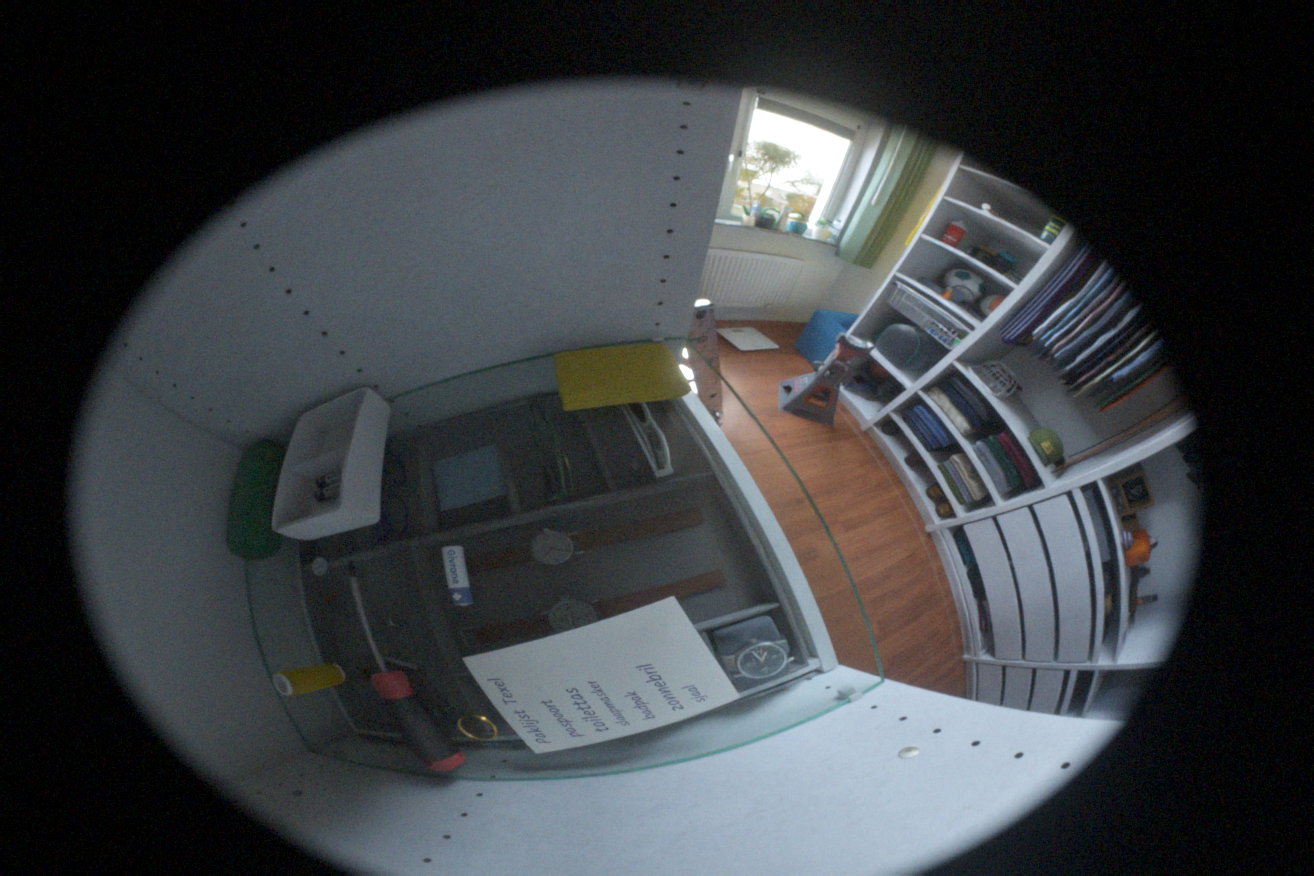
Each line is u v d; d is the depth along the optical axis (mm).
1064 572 404
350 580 168
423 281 135
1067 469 478
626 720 150
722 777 105
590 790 108
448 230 95
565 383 221
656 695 158
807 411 1328
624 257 167
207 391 92
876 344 1015
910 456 1152
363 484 181
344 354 169
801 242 956
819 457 1268
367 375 207
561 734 142
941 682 817
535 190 79
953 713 75
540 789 109
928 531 1128
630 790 105
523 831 54
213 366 78
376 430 208
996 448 689
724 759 128
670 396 242
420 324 178
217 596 113
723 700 156
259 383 135
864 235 685
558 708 151
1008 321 354
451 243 109
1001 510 709
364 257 86
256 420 170
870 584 1042
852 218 660
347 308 125
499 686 155
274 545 167
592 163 59
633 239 147
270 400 162
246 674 95
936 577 1049
